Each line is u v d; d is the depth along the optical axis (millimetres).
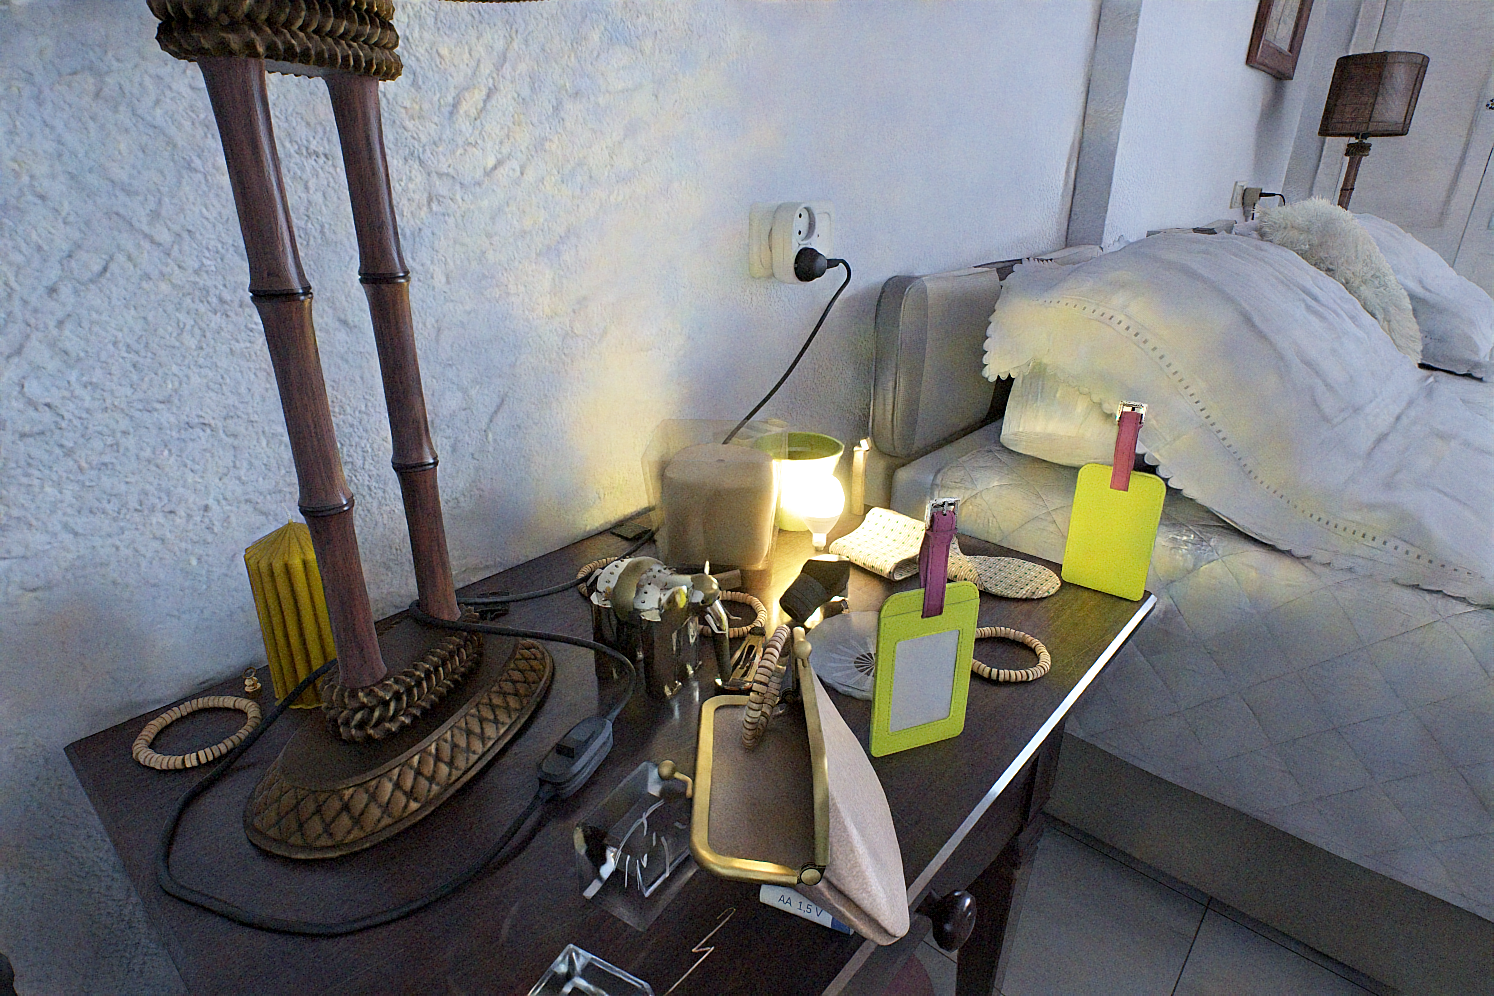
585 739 497
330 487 426
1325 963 1007
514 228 712
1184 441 903
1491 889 791
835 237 1071
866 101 1047
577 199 754
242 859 437
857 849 365
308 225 588
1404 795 815
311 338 402
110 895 602
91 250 500
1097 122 1568
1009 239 1469
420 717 493
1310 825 882
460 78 644
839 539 784
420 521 504
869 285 1161
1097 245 1631
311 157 578
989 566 755
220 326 562
